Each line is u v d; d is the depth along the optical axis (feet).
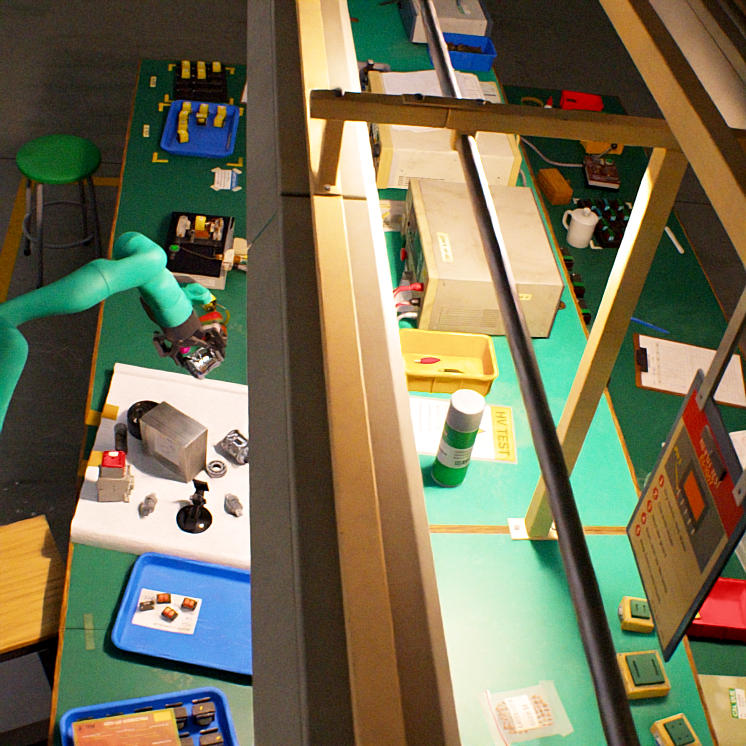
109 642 7.212
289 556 3.719
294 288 4.547
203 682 7.100
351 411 3.980
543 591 6.570
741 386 9.966
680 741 5.800
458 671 6.089
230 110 12.122
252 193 5.486
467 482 7.126
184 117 11.815
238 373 9.224
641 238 5.299
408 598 3.510
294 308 4.456
